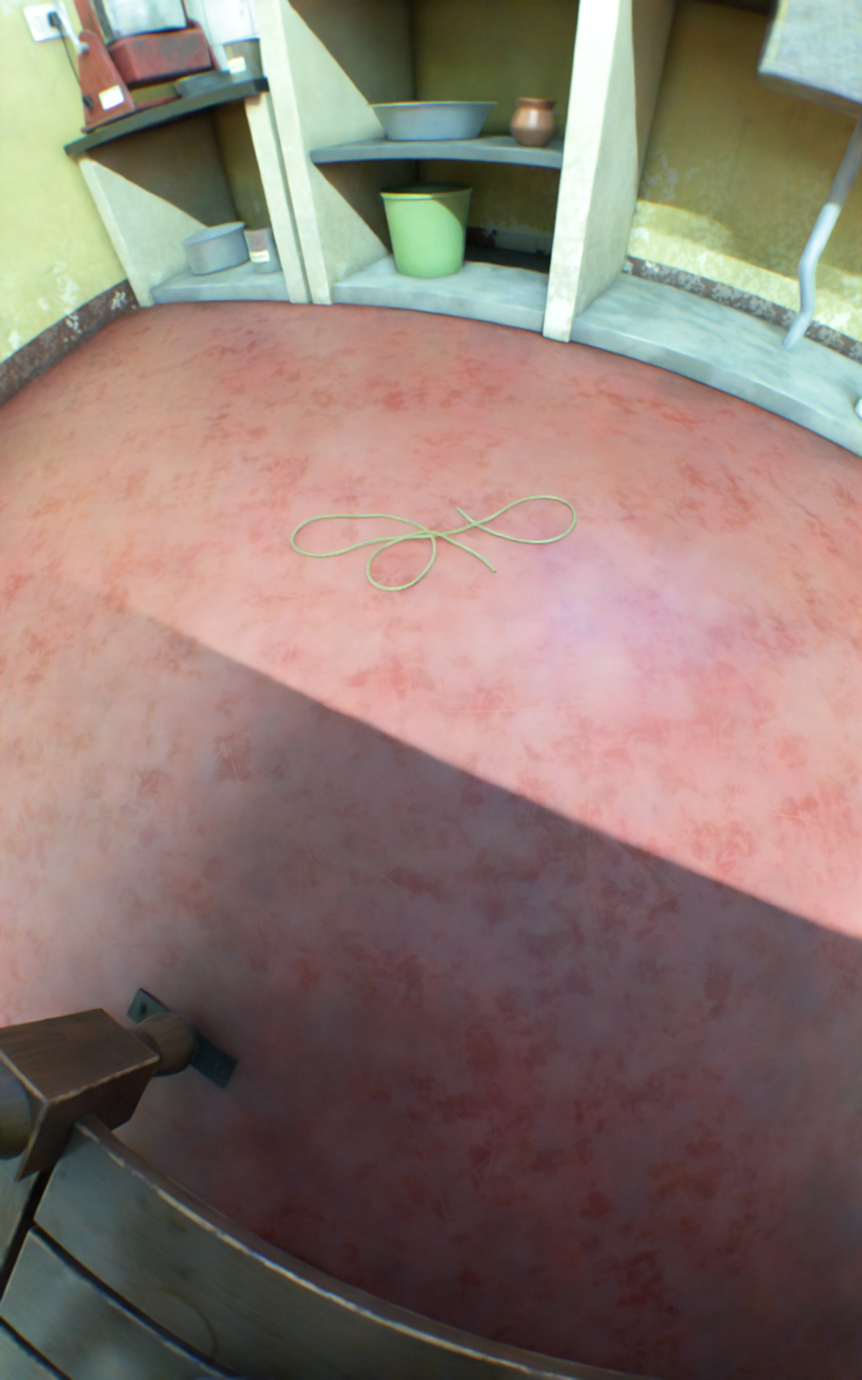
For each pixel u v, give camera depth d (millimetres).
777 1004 436
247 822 521
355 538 683
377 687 588
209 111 753
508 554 670
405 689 587
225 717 572
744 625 631
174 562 675
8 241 713
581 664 601
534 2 477
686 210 846
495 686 589
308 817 525
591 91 441
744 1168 362
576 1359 272
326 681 591
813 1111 381
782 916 476
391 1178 372
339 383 869
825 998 434
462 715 574
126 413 880
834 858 500
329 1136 389
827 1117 375
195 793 533
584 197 627
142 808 524
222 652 609
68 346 1089
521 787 541
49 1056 228
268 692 585
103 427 864
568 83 645
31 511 757
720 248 898
